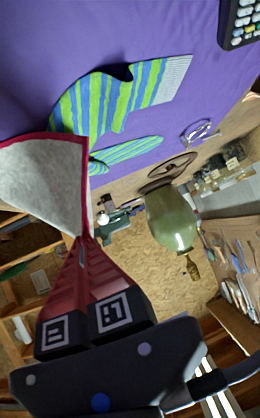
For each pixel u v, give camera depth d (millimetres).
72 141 146
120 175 428
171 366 63
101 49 108
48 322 103
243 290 1056
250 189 700
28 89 114
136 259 1625
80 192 152
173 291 1596
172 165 522
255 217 695
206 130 343
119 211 1013
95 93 145
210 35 122
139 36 107
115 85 128
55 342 91
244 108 317
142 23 97
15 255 1644
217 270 1433
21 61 90
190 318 79
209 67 166
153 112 221
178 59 140
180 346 68
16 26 68
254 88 246
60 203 178
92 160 279
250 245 760
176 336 72
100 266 130
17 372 77
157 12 91
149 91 173
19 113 131
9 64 88
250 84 228
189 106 238
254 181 655
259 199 666
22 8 60
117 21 90
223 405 666
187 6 90
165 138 321
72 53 102
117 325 89
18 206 205
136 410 54
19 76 100
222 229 1059
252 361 60
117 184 501
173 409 58
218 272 1426
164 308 1585
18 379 74
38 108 137
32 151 167
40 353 88
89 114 172
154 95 183
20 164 175
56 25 78
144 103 190
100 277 123
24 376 74
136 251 1631
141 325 89
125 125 226
